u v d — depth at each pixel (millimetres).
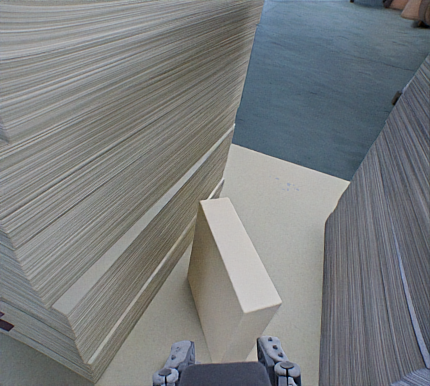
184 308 423
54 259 197
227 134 455
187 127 304
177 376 133
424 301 239
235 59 351
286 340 413
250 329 290
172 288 443
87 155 184
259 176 689
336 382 334
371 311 305
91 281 240
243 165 712
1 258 180
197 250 382
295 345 410
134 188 255
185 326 405
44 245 182
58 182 172
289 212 612
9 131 120
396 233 313
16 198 149
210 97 328
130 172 238
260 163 730
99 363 316
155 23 176
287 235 562
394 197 343
